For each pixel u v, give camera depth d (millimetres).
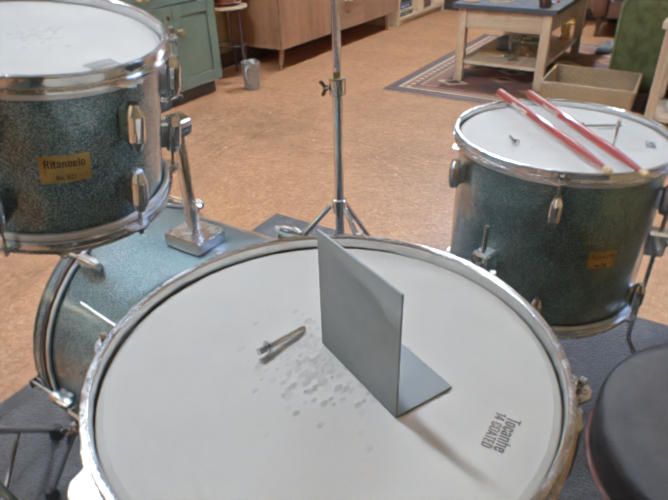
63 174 585
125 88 582
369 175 2349
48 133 553
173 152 767
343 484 362
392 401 402
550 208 860
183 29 3061
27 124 541
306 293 540
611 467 576
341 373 447
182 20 3039
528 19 3145
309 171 2398
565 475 367
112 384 442
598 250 914
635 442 569
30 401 1305
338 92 1284
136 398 429
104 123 581
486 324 494
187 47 3120
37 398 1313
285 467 374
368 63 3960
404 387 430
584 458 1138
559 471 353
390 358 385
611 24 5036
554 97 2535
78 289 959
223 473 371
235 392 433
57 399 965
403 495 354
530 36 3917
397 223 1998
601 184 837
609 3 4386
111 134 595
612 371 675
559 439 391
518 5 3165
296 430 400
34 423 1248
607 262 930
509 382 435
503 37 3635
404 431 397
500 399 420
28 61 555
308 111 3082
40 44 591
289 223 2002
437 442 388
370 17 4544
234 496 356
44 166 572
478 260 970
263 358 464
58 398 965
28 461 1161
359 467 373
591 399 1272
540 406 413
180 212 1104
